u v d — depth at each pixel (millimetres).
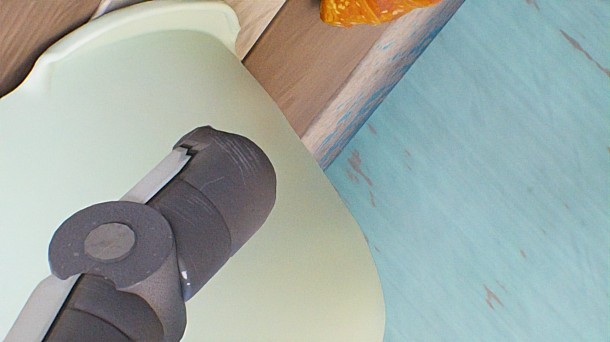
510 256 712
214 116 434
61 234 165
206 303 395
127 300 157
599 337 694
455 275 731
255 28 521
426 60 718
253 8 504
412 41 684
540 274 705
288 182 440
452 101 714
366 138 745
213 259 171
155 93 424
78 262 161
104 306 155
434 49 714
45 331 152
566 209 691
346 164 754
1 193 392
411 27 664
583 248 690
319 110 662
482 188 714
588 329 696
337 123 701
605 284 687
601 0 663
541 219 699
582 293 694
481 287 724
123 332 156
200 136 179
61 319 153
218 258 172
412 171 734
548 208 696
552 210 695
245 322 400
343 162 755
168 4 434
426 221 734
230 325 397
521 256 709
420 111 725
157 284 161
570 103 680
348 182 756
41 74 407
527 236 705
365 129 744
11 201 392
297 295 415
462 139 715
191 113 428
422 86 722
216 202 171
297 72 595
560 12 675
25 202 392
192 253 167
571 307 699
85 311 155
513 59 692
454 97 713
